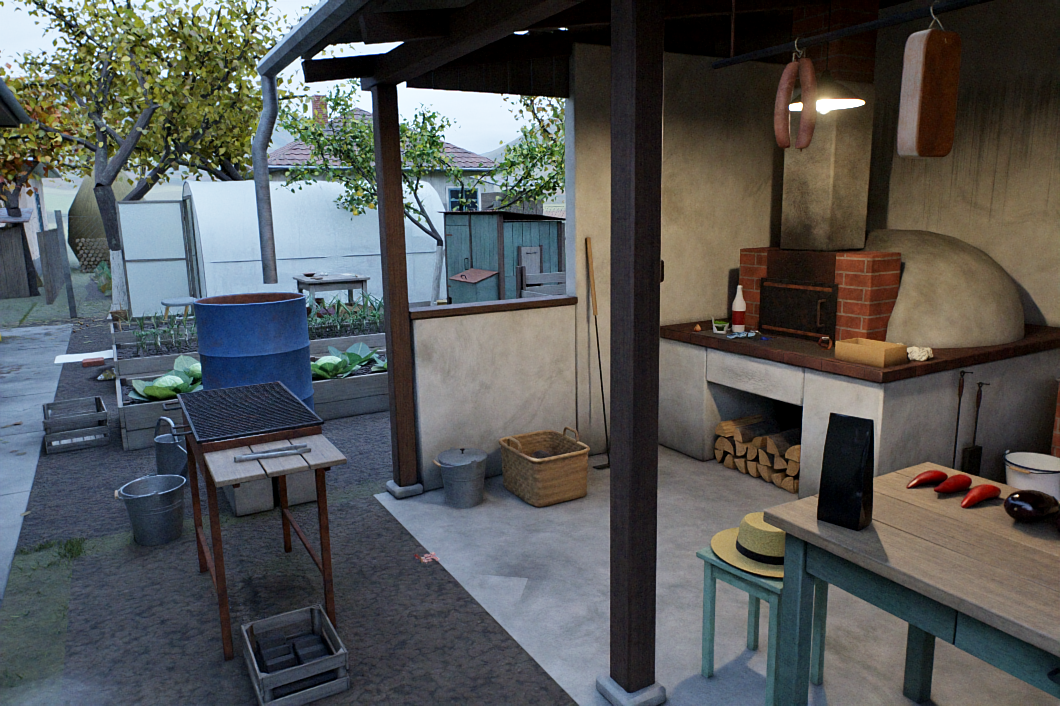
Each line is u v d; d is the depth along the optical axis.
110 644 2.776
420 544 3.546
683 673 2.524
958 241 4.273
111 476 4.576
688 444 4.689
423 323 4.035
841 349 3.662
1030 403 4.128
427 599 3.043
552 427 4.563
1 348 9.230
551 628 2.810
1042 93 4.418
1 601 3.118
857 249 4.197
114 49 12.891
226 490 4.137
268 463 2.380
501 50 4.042
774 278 4.374
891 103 5.244
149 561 3.435
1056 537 1.796
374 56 3.714
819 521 1.909
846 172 4.040
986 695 2.387
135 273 11.351
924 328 3.914
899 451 3.596
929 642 2.317
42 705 2.440
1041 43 4.396
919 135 1.333
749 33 4.880
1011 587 1.568
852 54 3.933
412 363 4.100
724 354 4.321
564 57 4.270
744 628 2.785
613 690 2.361
